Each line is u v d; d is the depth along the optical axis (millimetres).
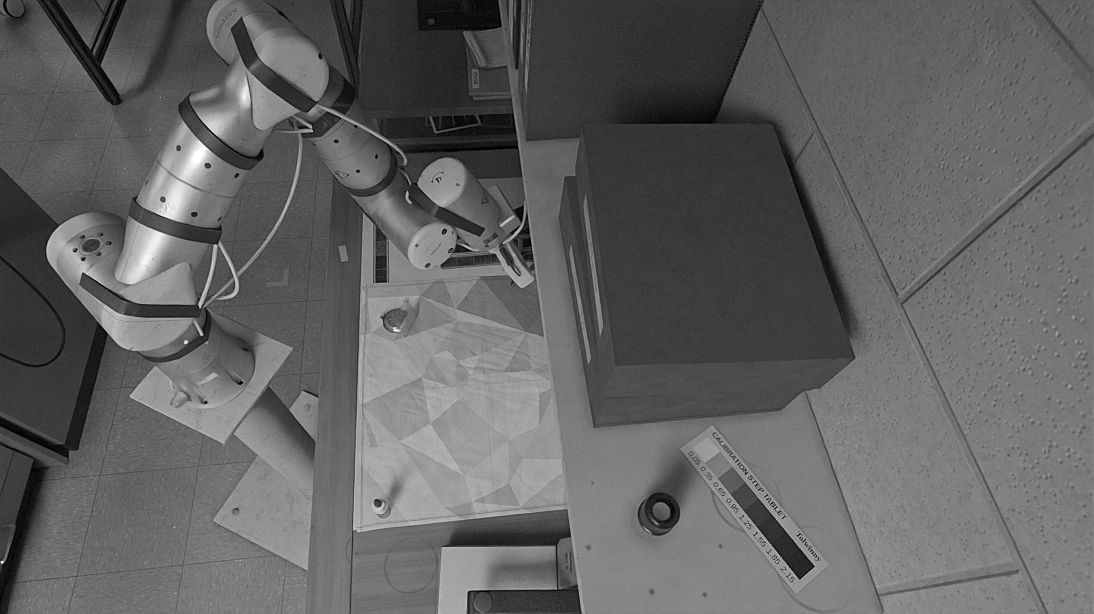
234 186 827
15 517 1786
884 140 504
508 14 926
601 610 535
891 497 527
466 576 996
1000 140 396
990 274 410
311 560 1049
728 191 584
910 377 493
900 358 503
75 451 2004
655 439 615
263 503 1941
